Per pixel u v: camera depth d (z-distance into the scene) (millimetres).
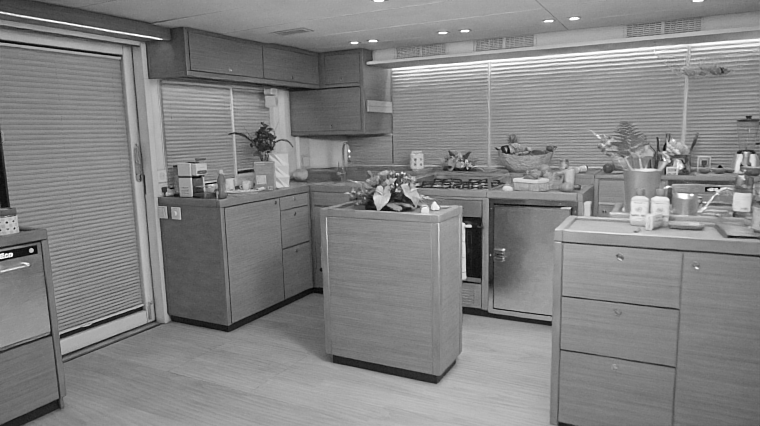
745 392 2072
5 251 2476
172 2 2957
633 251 2184
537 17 3590
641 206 2403
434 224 2793
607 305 2260
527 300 3800
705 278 2080
